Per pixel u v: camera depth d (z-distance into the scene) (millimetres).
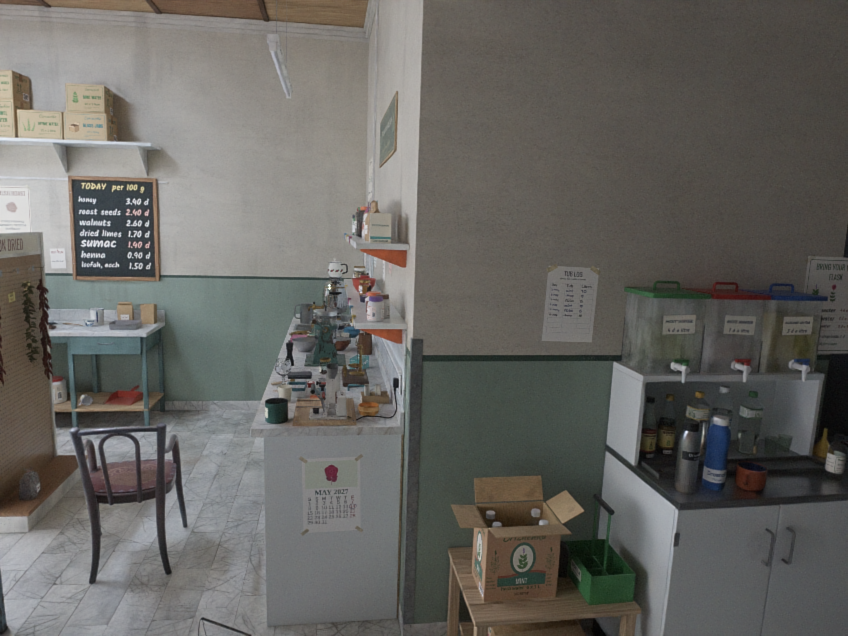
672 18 2261
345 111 5284
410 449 2376
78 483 3892
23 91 4761
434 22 2134
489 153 2239
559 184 2298
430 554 2467
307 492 2510
